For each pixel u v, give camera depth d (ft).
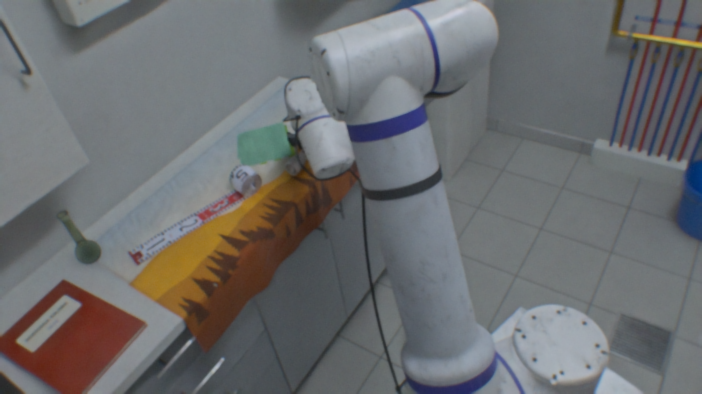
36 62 4.077
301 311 5.737
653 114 7.930
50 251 4.662
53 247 4.675
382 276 7.644
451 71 2.418
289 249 4.945
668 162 8.094
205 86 5.575
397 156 2.411
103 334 3.958
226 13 5.509
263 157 5.308
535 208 8.234
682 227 7.531
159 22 4.878
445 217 2.588
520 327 3.123
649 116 7.883
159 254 4.549
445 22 2.346
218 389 4.871
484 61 2.493
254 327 5.065
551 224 7.961
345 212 5.884
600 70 7.964
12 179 3.798
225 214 4.812
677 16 6.933
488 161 9.152
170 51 5.076
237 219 4.745
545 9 7.853
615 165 8.543
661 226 7.679
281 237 4.781
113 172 4.958
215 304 4.263
